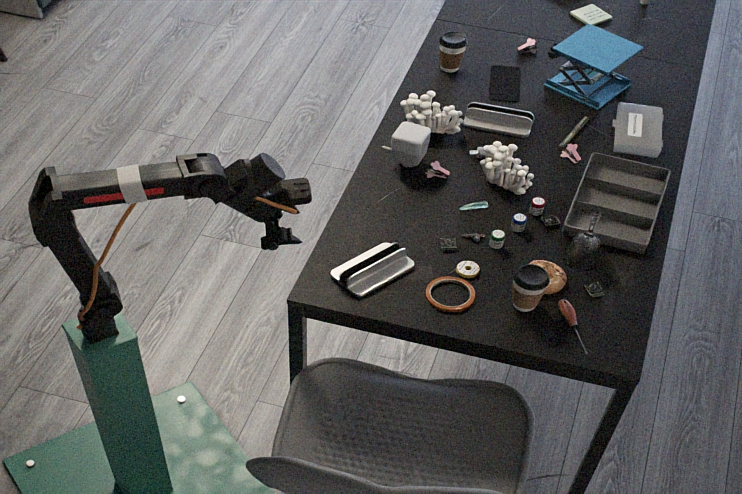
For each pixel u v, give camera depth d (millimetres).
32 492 2550
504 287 2151
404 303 2109
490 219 2286
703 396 2854
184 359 2863
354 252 2200
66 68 3724
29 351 2858
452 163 2407
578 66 2528
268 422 2734
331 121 3587
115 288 1953
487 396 2255
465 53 2703
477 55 2700
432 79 2622
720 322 3040
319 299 2107
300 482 1801
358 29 3967
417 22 4016
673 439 2754
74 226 1748
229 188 1771
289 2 4071
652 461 2704
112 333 2011
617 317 2109
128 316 2958
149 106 3599
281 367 2859
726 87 3819
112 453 2350
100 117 3548
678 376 2898
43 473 2587
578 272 2189
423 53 2695
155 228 3200
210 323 2954
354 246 2212
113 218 3222
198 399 2759
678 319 3041
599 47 2535
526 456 2138
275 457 1774
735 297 3110
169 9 4003
